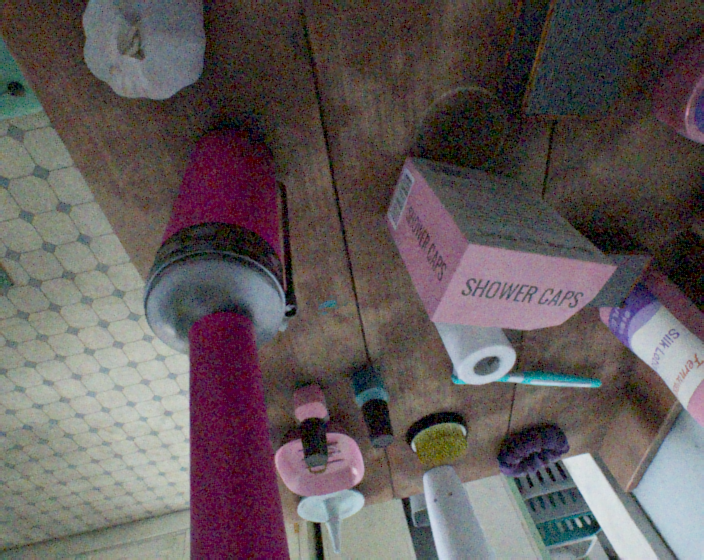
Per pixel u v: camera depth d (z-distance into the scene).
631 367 0.487
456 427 0.482
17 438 1.650
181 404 1.679
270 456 0.115
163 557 2.024
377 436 0.355
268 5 0.223
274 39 0.233
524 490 1.852
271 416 0.436
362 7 0.230
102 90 0.234
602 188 0.328
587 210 0.339
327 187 0.292
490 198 0.259
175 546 2.053
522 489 1.956
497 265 0.212
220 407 0.118
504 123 0.284
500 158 0.299
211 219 0.164
